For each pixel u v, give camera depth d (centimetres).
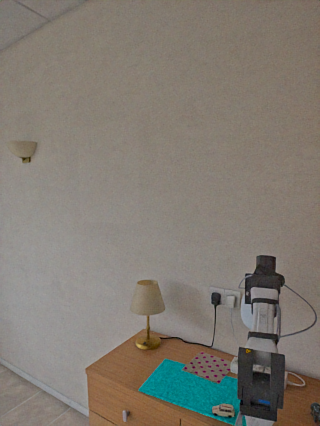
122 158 151.2
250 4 109.7
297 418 86.5
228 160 119.7
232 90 116.4
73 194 174.7
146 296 126.6
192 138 128.0
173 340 137.0
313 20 98.5
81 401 186.4
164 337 140.1
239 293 120.0
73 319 184.0
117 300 160.9
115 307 162.2
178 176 133.4
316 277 104.4
